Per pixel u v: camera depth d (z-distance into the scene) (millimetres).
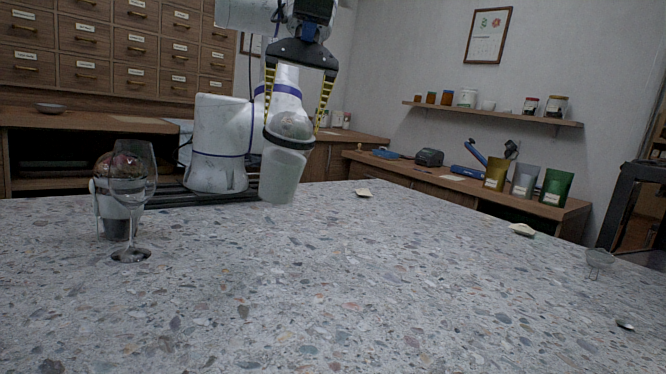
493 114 2094
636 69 1738
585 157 1908
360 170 2413
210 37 2024
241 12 773
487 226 1269
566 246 1173
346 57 3110
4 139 1331
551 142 2019
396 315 631
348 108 3180
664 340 662
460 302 710
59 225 785
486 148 2294
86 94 1733
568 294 818
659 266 1422
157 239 788
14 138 1777
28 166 1652
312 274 734
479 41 2280
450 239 1073
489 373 519
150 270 659
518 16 2116
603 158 1851
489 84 2260
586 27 1876
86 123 1463
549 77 2013
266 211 1079
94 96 1757
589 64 1875
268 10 784
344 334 558
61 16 1575
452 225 1218
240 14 775
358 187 1577
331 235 963
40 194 1907
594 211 1891
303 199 1264
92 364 432
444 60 2478
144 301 566
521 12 2102
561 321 694
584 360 583
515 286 818
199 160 1057
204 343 494
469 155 2380
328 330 562
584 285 881
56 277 595
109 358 445
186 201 1018
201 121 1032
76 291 566
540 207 1586
